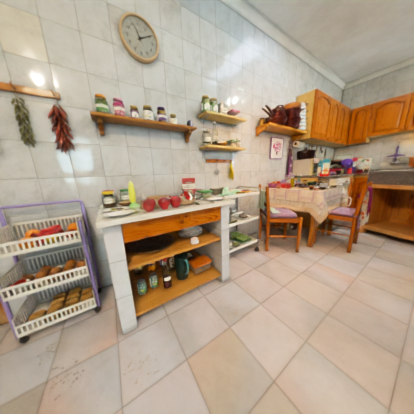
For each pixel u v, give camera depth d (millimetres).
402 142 2824
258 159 2252
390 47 2345
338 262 1629
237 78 1815
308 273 1474
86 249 1027
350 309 1079
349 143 3221
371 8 1760
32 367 816
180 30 1391
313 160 2445
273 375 746
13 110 948
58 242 976
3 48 891
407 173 1858
